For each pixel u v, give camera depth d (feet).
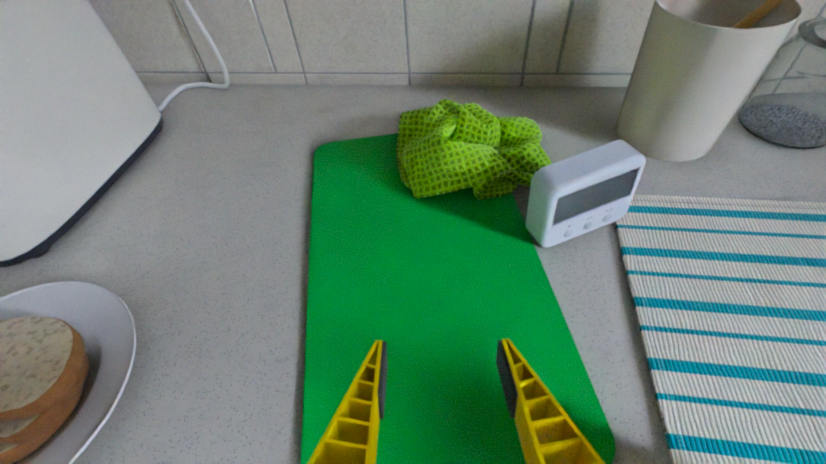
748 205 1.283
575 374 0.985
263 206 1.459
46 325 1.020
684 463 0.852
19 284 1.309
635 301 1.098
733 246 1.189
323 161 1.573
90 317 1.154
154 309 1.211
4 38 1.184
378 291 1.177
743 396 0.927
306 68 1.935
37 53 1.267
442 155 1.285
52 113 1.323
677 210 1.290
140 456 0.951
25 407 0.881
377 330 1.098
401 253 1.259
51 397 0.909
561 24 1.634
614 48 1.675
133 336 1.090
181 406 1.020
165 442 0.967
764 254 1.164
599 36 1.648
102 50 1.478
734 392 0.934
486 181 1.295
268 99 1.920
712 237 1.214
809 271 1.119
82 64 1.405
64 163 1.375
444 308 1.126
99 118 1.481
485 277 1.181
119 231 1.430
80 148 1.423
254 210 1.449
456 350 1.046
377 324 1.109
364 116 1.774
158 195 1.538
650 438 0.900
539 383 0.543
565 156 1.514
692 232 1.231
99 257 1.359
